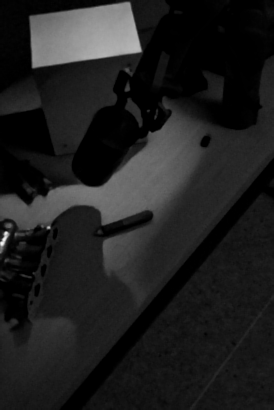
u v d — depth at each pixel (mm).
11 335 1268
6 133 1620
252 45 1337
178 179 1489
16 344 1255
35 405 1176
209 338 2030
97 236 1403
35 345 1251
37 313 1294
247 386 1925
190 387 1934
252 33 1315
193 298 2122
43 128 1623
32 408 1173
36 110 1666
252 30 1313
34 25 1412
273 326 2041
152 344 2030
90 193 1480
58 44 1361
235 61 1373
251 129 1573
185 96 1662
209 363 1978
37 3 3221
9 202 1479
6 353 1244
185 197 1455
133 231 1405
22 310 1301
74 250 1384
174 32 1019
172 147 1553
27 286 1271
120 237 1398
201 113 1619
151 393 1931
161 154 1541
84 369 1214
